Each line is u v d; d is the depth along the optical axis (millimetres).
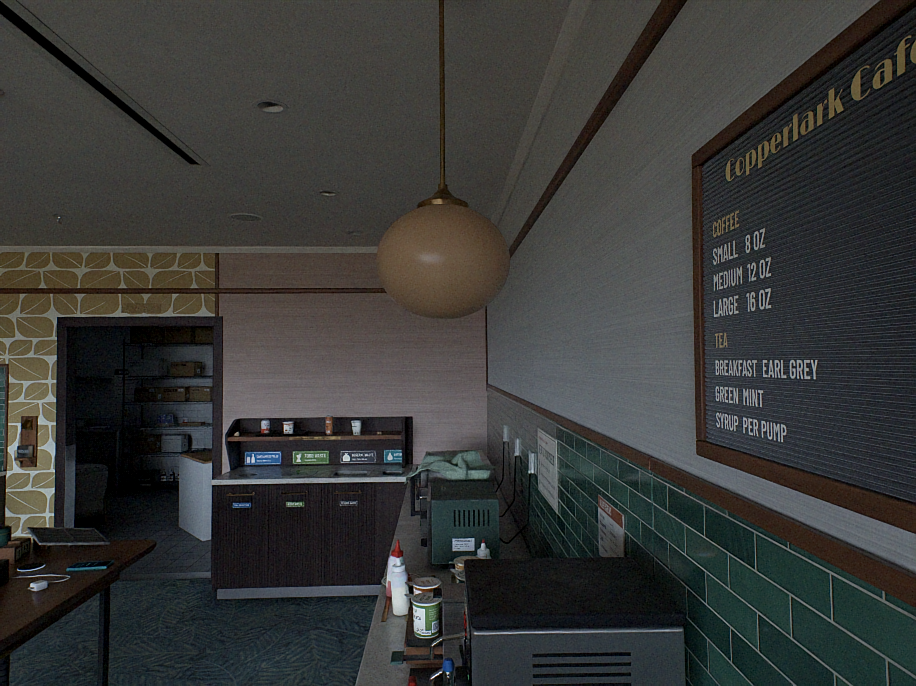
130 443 8811
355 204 3827
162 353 8936
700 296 923
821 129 642
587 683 881
